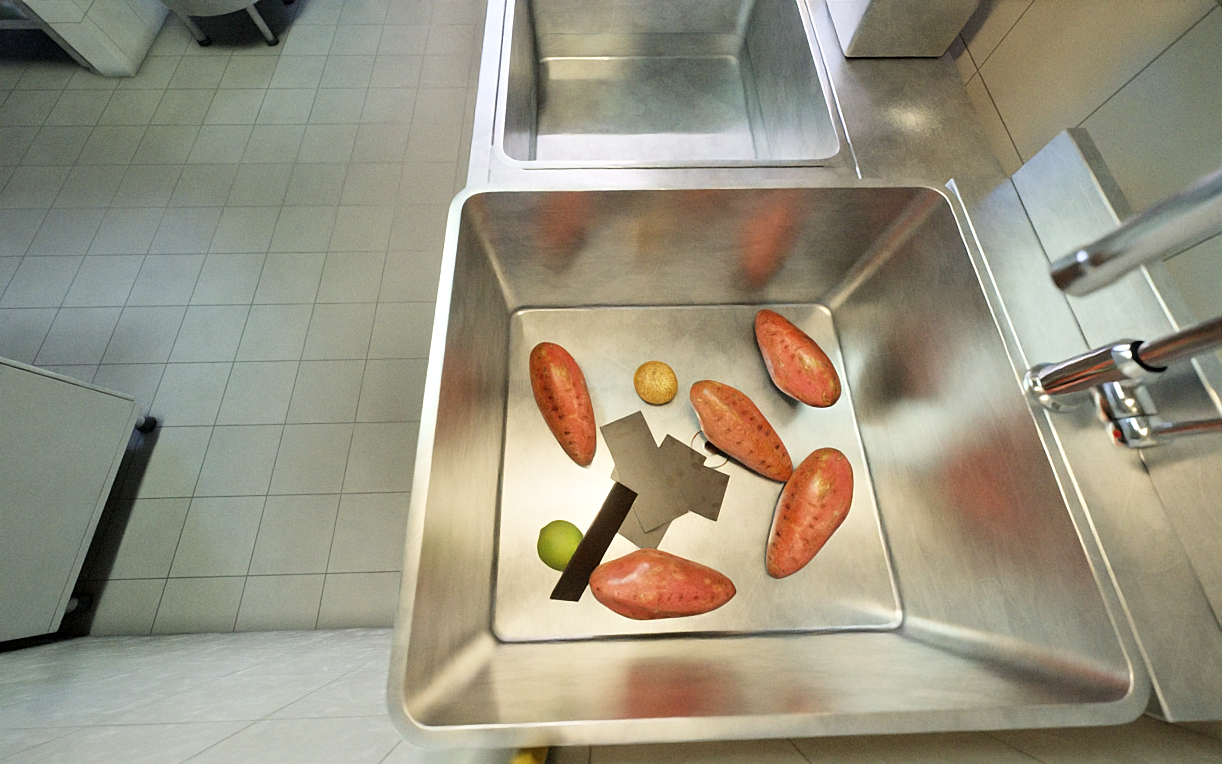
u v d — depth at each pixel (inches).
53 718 21.58
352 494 47.05
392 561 44.72
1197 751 15.59
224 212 60.40
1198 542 14.68
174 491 46.94
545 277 27.35
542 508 26.11
